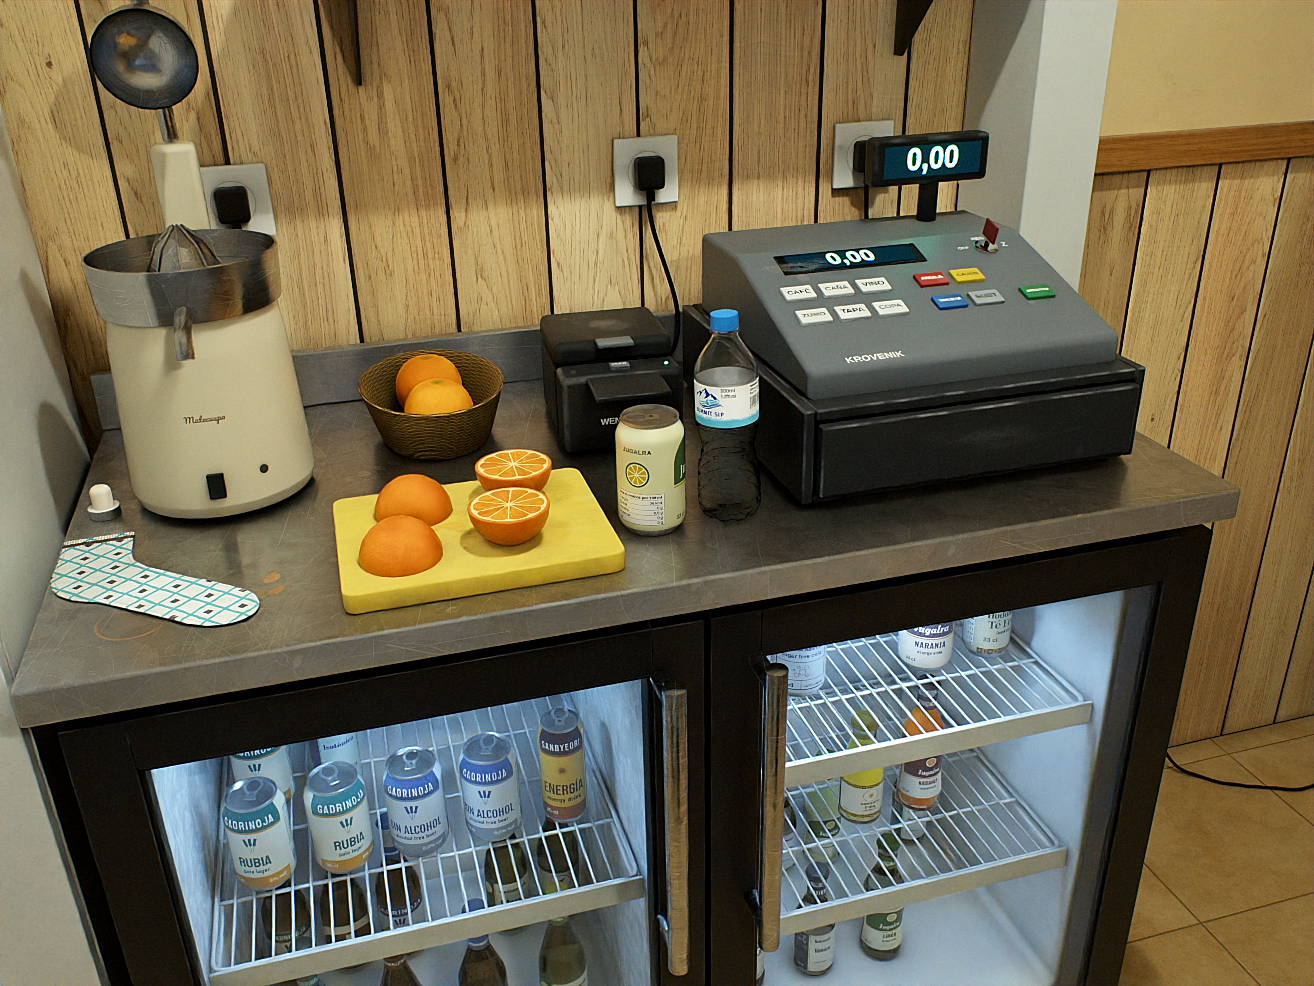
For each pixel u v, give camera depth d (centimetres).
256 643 95.7
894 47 150.2
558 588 102.7
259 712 97.3
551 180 145.2
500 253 147.2
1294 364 191.5
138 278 104.7
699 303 157.6
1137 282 176.1
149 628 98.2
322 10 130.4
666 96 144.9
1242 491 200.0
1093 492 117.6
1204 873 192.7
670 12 140.9
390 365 140.2
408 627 97.6
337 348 143.2
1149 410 187.0
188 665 93.3
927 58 152.4
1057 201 148.2
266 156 135.0
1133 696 127.2
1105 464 123.7
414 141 138.8
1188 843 199.0
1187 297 179.9
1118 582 118.6
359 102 135.3
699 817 115.8
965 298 124.0
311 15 130.3
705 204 152.1
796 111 150.4
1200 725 222.0
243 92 131.6
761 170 152.4
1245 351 187.5
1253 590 211.0
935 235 133.7
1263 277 182.6
